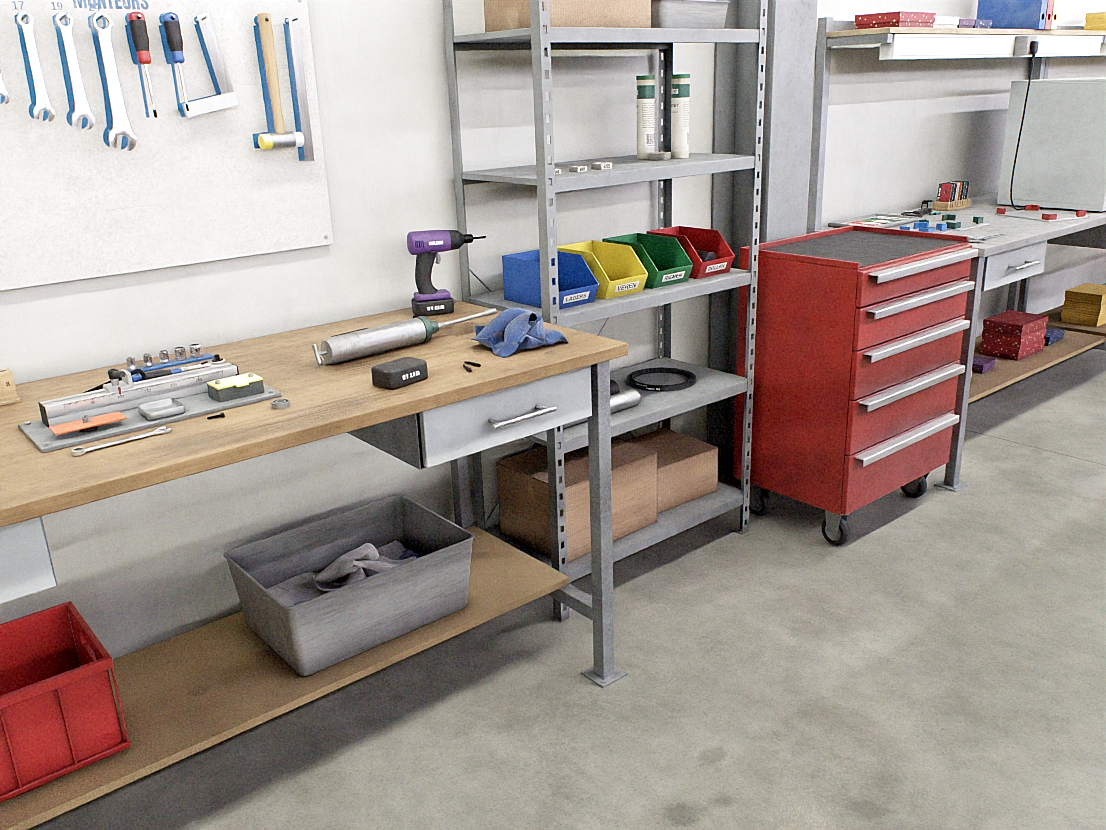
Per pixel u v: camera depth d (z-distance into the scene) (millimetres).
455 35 2568
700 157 2843
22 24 1878
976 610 2734
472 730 2299
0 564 1463
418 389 1911
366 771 2173
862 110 3834
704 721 2302
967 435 4047
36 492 1471
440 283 2721
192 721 2014
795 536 3212
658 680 2466
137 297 2194
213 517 2439
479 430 2012
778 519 3339
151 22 2061
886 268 2839
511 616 2788
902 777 2096
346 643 2194
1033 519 3273
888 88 3915
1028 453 3835
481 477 2946
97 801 2109
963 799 2027
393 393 1891
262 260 2365
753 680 2452
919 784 2074
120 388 1800
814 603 2800
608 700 2393
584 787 2100
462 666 2555
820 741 2219
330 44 2350
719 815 2006
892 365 2991
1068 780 2070
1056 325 4867
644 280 2712
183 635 2337
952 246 3098
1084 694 2352
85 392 1908
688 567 3032
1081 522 3239
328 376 2020
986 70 4380
